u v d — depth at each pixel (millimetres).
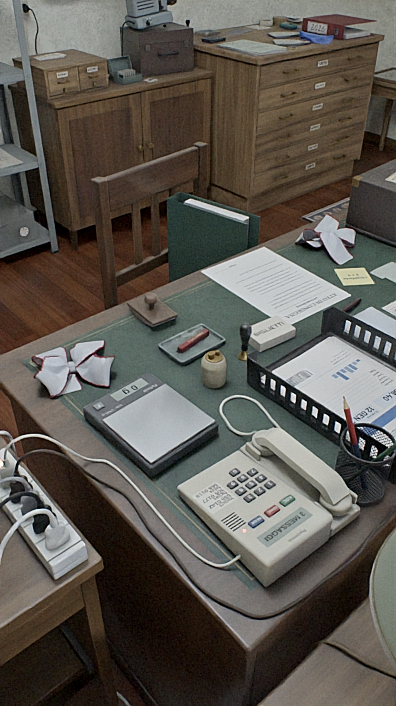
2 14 2737
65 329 1259
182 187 3358
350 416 877
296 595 782
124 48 3056
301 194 3717
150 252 3124
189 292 1377
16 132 3050
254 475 902
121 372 1146
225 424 1035
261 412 1059
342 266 1476
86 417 1030
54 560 827
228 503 856
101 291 2817
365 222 1583
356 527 867
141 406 1021
